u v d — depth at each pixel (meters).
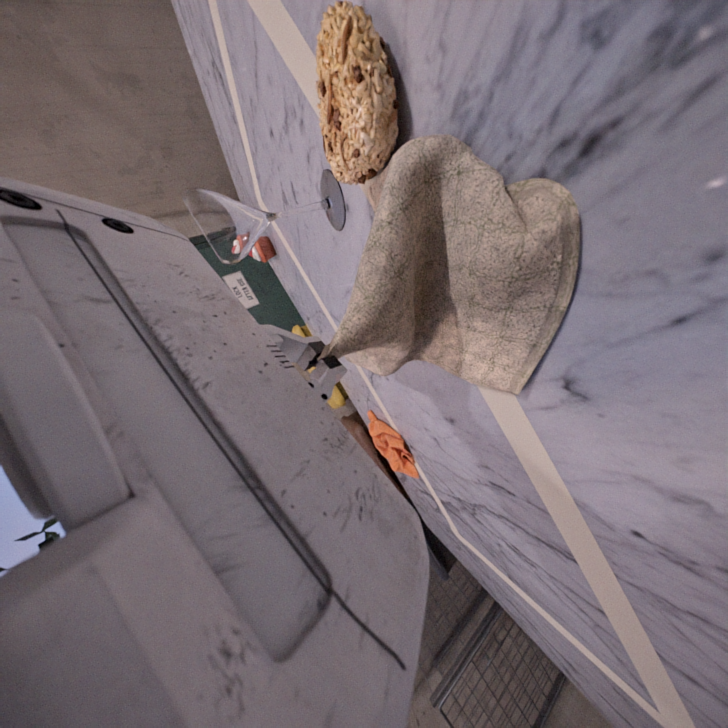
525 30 0.074
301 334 0.980
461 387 0.213
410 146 0.105
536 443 0.168
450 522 0.518
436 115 0.111
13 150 0.824
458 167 0.105
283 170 0.299
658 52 0.057
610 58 0.063
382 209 0.110
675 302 0.077
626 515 0.134
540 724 1.091
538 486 0.191
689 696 0.161
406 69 0.111
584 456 0.139
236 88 0.290
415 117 0.120
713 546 0.103
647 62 0.059
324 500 0.057
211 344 0.068
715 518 0.097
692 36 0.052
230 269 1.475
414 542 0.066
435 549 1.066
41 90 0.743
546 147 0.085
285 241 0.476
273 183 0.357
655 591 0.143
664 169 0.066
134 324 0.058
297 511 0.051
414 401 0.329
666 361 0.087
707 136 0.057
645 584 0.147
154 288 0.068
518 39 0.076
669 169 0.065
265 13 0.172
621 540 0.146
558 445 0.152
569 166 0.082
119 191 1.130
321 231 0.298
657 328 0.084
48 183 0.959
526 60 0.077
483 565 0.469
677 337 0.081
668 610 0.141
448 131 0.110
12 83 0.699
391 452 0.647
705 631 0.126
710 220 0.063
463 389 0.212
